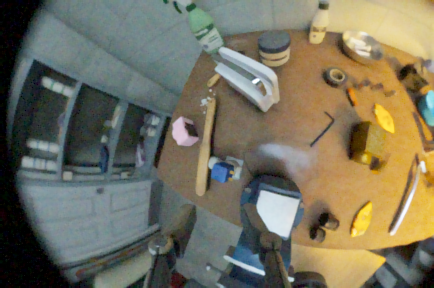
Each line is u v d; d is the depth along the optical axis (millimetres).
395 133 147
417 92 128
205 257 865
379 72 191
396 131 147
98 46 420
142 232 866
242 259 94
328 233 146
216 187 248
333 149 196
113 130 571
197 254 899
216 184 251
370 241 99
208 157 243
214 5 286
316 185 187
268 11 283
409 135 127
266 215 126
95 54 421
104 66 527
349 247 115
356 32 209
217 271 133
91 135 507
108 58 539
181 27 388
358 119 191
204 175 230
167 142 343
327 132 209
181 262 893
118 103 682
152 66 757
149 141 924
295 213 117
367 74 204
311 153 209
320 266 196
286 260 84
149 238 949
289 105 252
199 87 366
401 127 142
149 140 928
